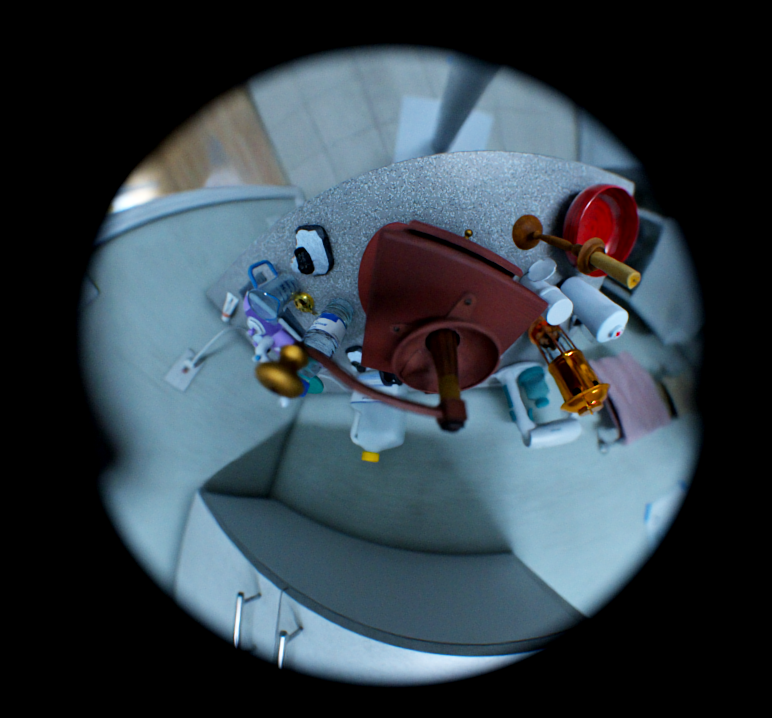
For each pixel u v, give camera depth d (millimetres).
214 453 290
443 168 115
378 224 191
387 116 268
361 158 466
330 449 526
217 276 322
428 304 151
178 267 192
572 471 247
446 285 132
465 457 400
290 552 168
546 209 115
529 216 132
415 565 199
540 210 120
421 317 165
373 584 133
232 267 237
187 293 237
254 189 336
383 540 296
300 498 414
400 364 183
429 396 569
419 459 436
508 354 371
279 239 204
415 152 422
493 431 421
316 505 393
